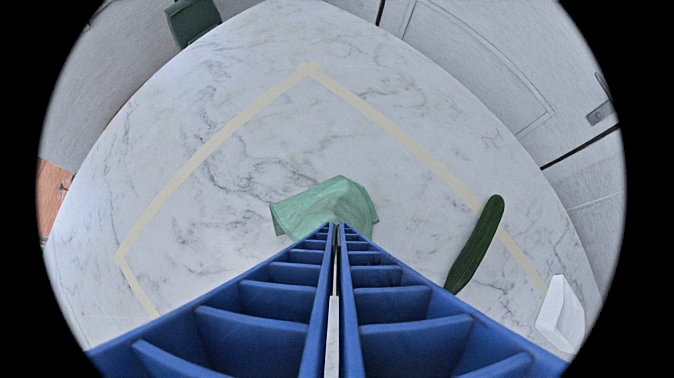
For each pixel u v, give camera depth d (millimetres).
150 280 264
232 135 338
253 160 328
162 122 339
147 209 294
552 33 276
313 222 136
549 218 337
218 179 317
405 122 363
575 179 492
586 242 528
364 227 206
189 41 742
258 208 310
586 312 268
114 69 617
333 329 271
